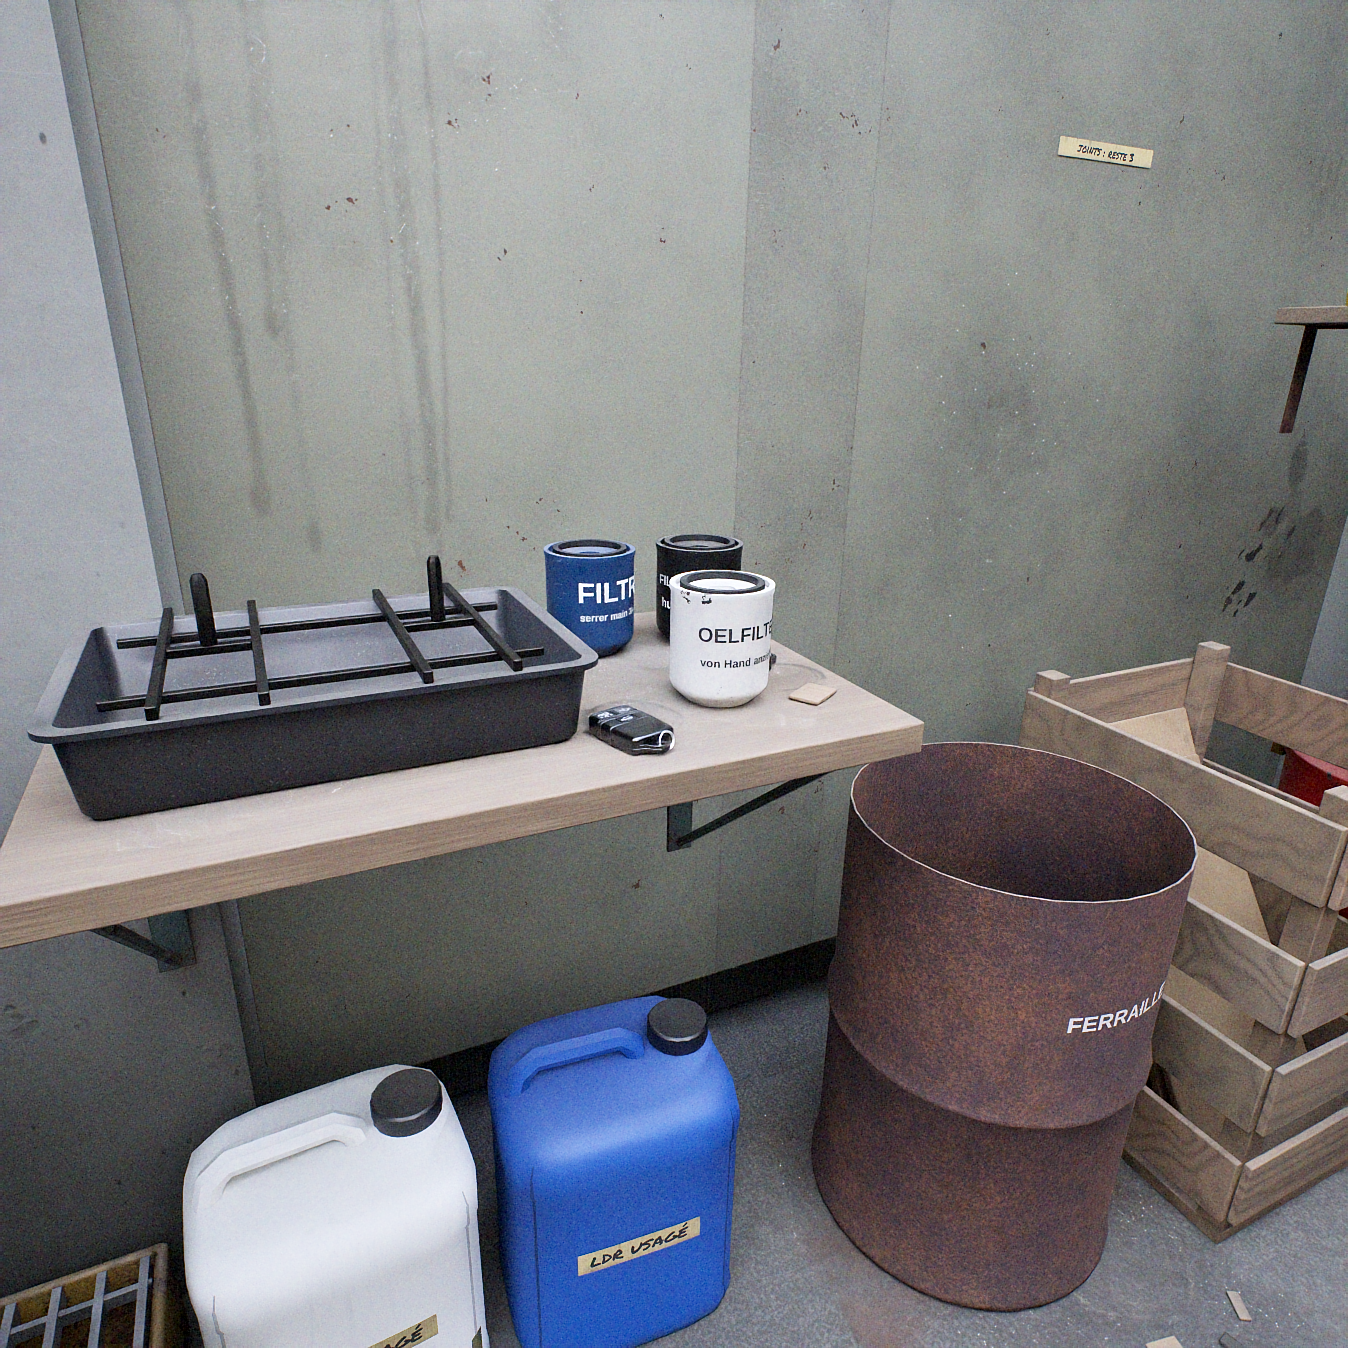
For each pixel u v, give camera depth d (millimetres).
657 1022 881
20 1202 826
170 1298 829
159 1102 853
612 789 551
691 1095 835
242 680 676
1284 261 1472
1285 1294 958
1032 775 1065
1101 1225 967
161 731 485
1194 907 965
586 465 1066
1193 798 949
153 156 800
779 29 1001
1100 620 1561
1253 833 895
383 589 1010
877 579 1315
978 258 1212
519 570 1072
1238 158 1356
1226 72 1294
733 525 1180
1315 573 1800
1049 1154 864
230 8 790
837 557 1271
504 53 892
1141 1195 1067
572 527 1084
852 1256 988
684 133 992
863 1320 923
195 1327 904
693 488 1137
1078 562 1490
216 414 885
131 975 803
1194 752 1275
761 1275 966
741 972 1564
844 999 961
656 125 977
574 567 730
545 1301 835
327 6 819
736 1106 855
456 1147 783
